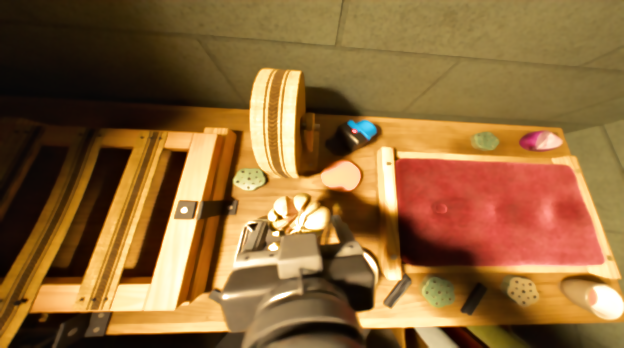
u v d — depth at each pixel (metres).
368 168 0.448
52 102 0.434
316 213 0.243
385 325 0.357
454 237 0.349
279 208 0.240
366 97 0.421
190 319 0.336
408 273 0.387
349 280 0.135
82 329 0.311
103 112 0.436
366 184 0.436
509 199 0.382
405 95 0.408
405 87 0.379
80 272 0.343
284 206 0.242
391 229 0.363
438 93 0.397
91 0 0.221
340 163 0.423
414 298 0.375
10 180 0.308
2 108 0.420
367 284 0.137
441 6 0.217
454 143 0.488
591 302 0.372
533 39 0.258
